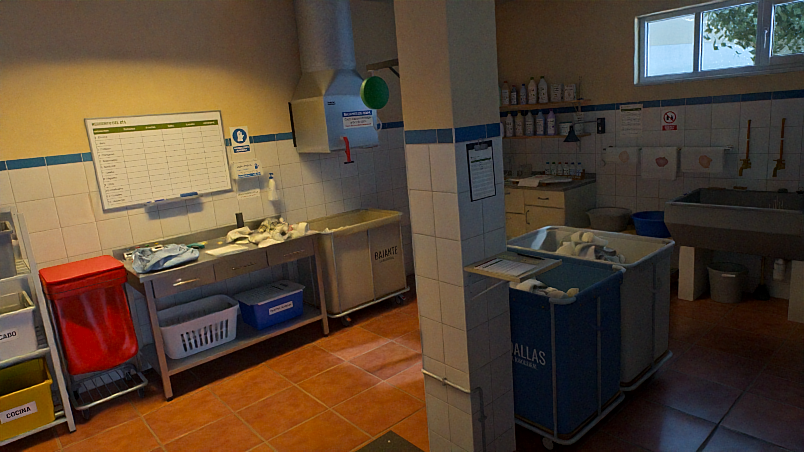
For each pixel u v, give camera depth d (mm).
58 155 3300
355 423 2894
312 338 4077
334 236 4024
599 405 2517
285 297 3917
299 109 4214
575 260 2781
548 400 2404
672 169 4378
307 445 2734
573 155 5182
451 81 2001
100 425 3098
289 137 4372
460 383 2308
